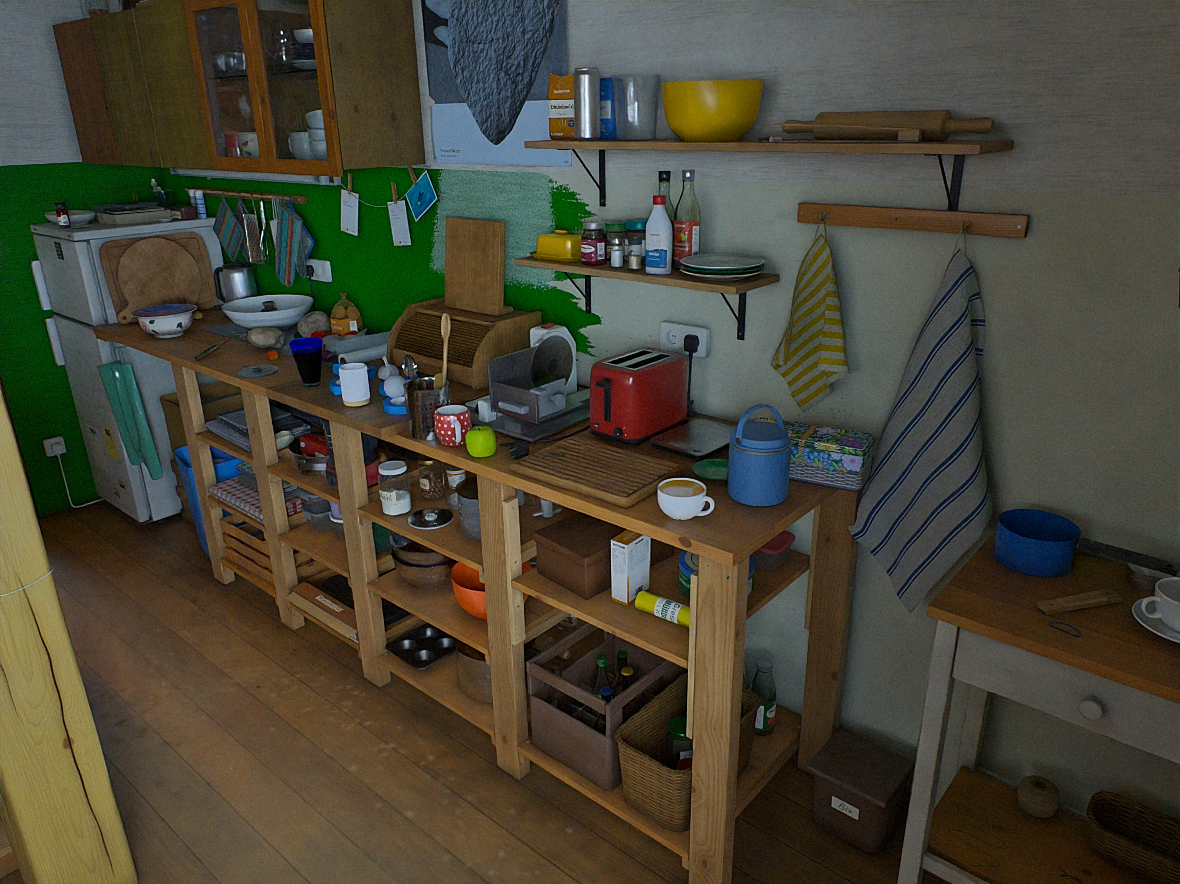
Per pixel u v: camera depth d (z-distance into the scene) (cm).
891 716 222.0
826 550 211.8
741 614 168.7
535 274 261.4
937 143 158.5
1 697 173.6
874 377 198.4
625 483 186.7
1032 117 162.5
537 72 237.3
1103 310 163.8
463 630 236.2
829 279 196.2
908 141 163.6
